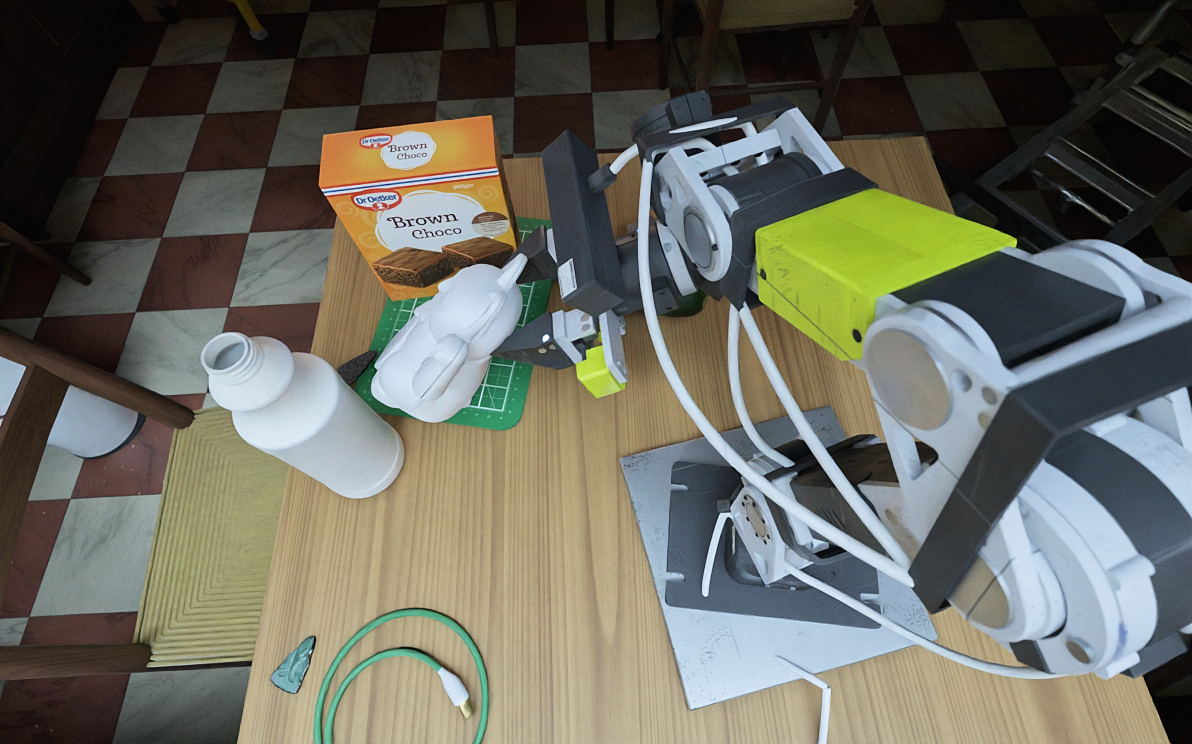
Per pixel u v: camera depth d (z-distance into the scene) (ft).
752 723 1.525
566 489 1.808
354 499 1.812
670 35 5.421
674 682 1.571
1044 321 0.590
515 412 1.915
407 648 1.624
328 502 1.810
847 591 1.603
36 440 2.251
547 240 1.437
